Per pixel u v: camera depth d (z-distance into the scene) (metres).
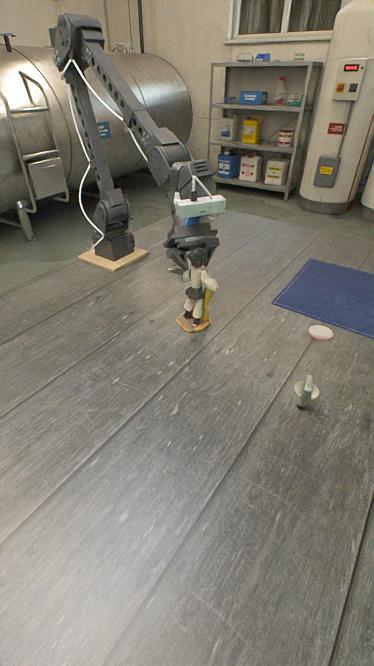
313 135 3.319
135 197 4.077
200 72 4.057
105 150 3.095
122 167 3.543
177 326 0.799
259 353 0.722
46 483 0.492
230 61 3.828
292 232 1.274
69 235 3.116
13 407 0.604
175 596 0.386
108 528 0.444
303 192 3.617
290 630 0.363
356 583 0.396
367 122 3.034
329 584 0.395
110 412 0.596
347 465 0.516
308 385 0.559
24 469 0.510
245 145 3.839
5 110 2.273
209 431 0.564
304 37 3.351
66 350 0.729
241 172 4.133
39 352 0.724
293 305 0.870
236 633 0.361
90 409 0.601
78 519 0.453
